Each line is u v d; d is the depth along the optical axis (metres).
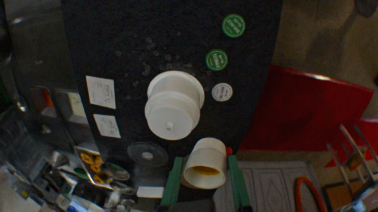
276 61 1.156
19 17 0.436
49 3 0.394
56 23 0.427
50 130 0.766
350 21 0.722
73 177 1.109
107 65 0.310
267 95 1.332
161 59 0.283
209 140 0.248
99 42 0.287
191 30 0.246
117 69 0.311
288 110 1.357
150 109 0.263
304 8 0.858
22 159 1.894
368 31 0.658
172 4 0.229
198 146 0.247
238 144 0.355
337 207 1.452
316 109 1.264
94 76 0.330
